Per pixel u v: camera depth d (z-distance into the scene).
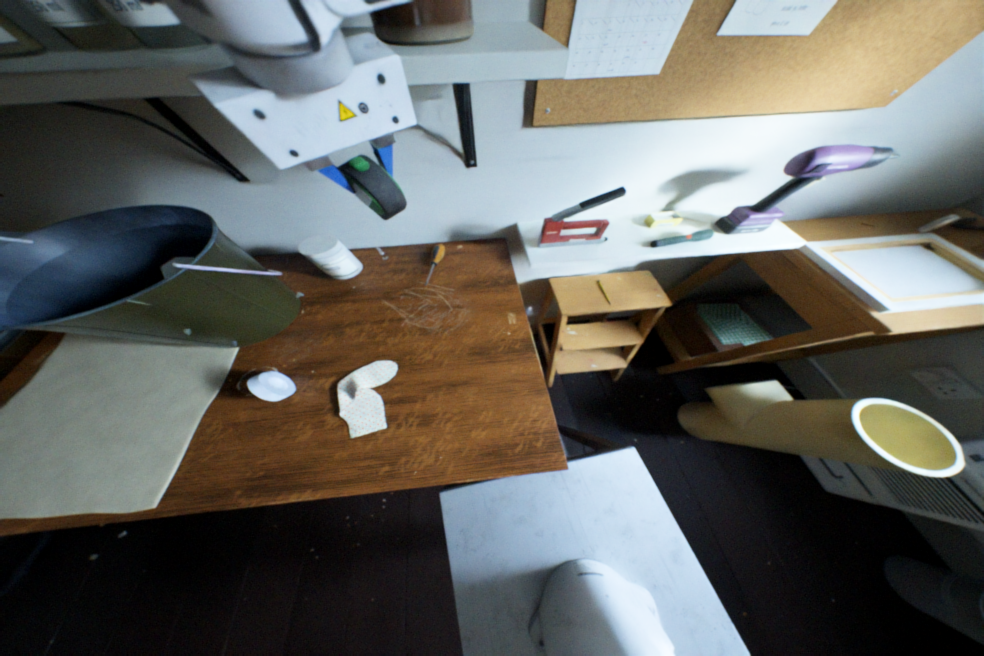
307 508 1.016
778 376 1.299
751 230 0.605
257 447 0.400
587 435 0.640
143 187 0.474
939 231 0.703
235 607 0.863
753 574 0.891
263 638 0.823
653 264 0.962
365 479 0.374
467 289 0.581
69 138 0.388
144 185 0.471
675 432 1.155
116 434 0.412
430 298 0.568
